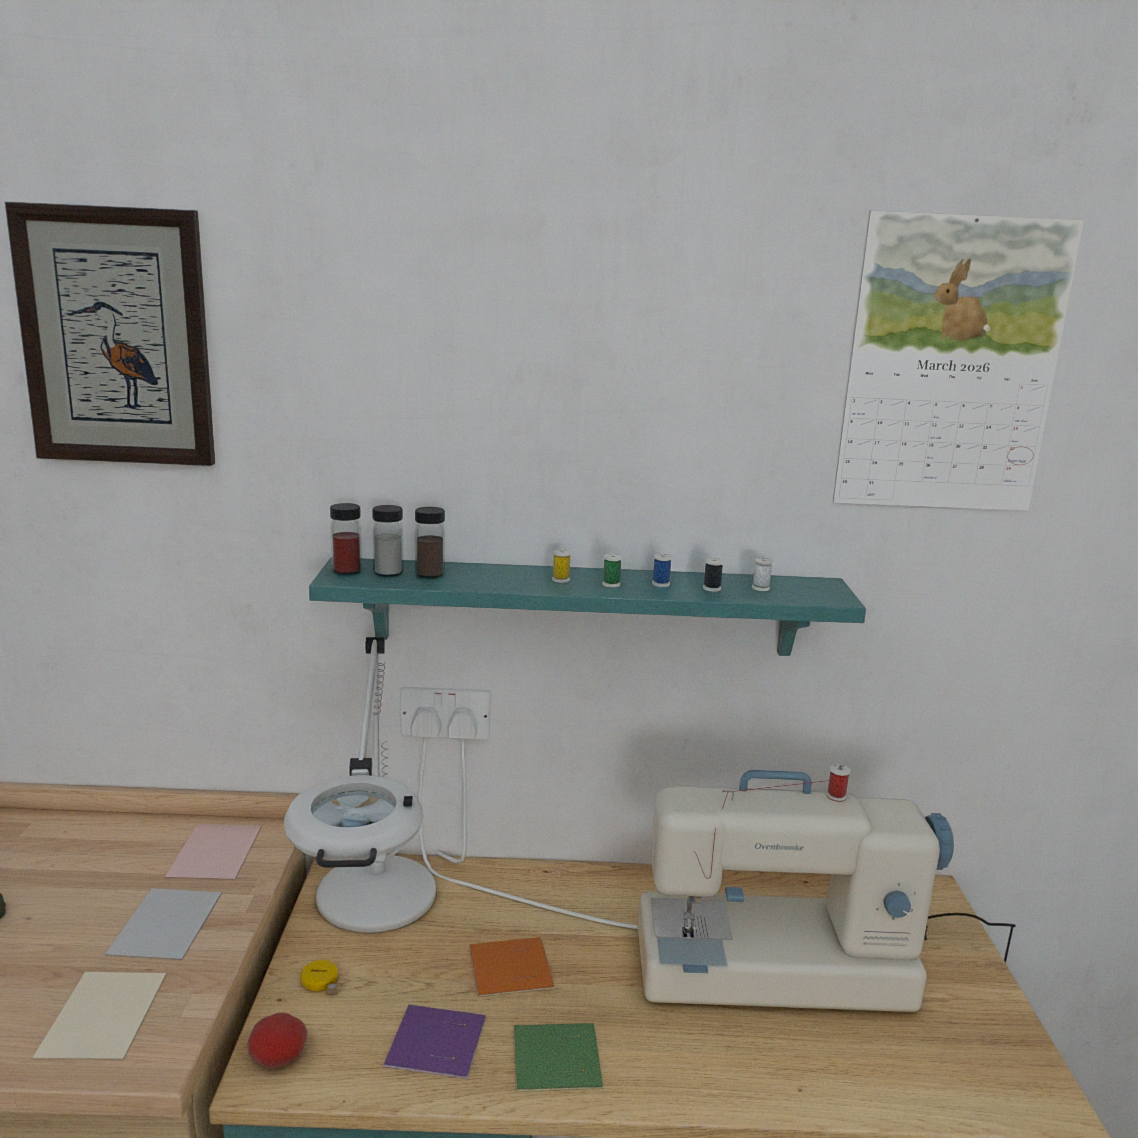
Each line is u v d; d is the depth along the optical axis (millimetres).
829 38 1357
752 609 1461
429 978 1460
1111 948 1811
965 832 1738
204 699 1664
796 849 1380
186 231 1417
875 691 1656
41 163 1409
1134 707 1663
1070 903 1782
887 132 1393
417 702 1655
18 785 1701
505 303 1466
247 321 1475
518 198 1421
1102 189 1415
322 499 1558
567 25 1353
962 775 1704
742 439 1527
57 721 1678
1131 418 1515
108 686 1657
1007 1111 1276
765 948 1436
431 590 1455
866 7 1346
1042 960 1820
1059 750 1688
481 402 1511
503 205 1424
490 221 1431
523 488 1551
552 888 1675
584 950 1532
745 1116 1251
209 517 1567
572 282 1456
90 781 1712
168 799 1700
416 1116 1232
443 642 1631
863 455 1529
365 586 1458
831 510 1561
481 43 1360
